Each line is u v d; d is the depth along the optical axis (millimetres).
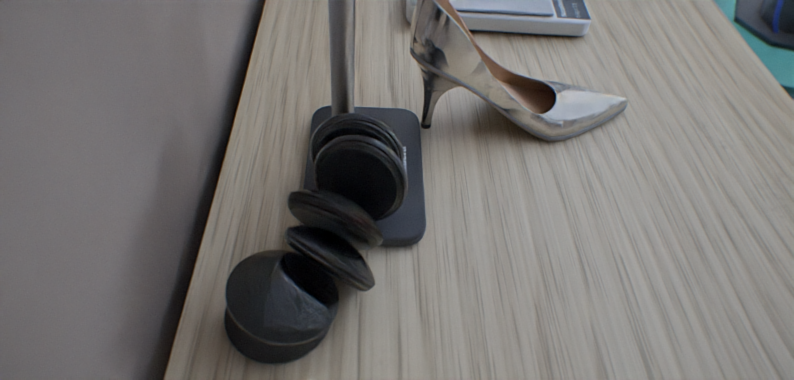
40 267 262
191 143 481
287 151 524
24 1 246
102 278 324
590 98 560
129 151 355
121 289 351
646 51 674
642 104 605
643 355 407
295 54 628
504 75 579
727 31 715
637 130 575
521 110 529
